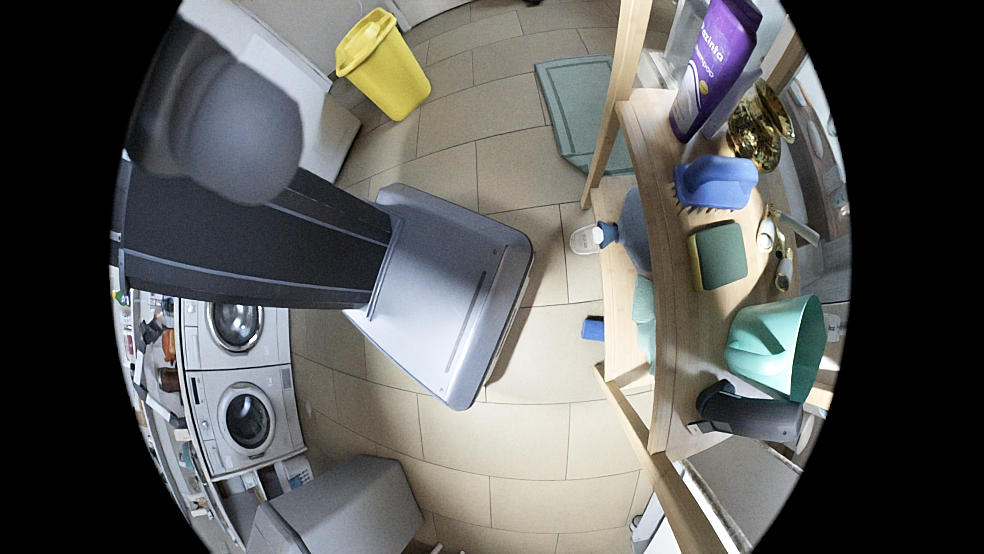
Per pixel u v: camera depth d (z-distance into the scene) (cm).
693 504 7.5
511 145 83.0
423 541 68.5
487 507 64.5
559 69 80.5
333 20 96.3
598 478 54.5
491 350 54.8
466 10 108.7
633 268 49.1
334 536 32.4
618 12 74.6
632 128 25.0
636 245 45.3
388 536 49.3
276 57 50.4
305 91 72.7
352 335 95.9
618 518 46.7
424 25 119.4
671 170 22.6
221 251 19.4
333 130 97.5
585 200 63.5
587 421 60.6
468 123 90.9
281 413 93.8
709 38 8.4
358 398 90.6
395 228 59.9
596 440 58.1
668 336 20.5
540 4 91.0
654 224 22.9
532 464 63.4
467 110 92.3
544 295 71.9
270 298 30.7
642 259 44.2
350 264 49.1
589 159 71.0
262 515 22.6
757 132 11.1
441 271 55.5
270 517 23.5
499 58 92.0
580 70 77.3
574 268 69.9
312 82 73.6
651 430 19.6
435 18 117.3
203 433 32.4
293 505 35.1
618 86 23.7
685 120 18.8
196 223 14.0
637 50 17.3
